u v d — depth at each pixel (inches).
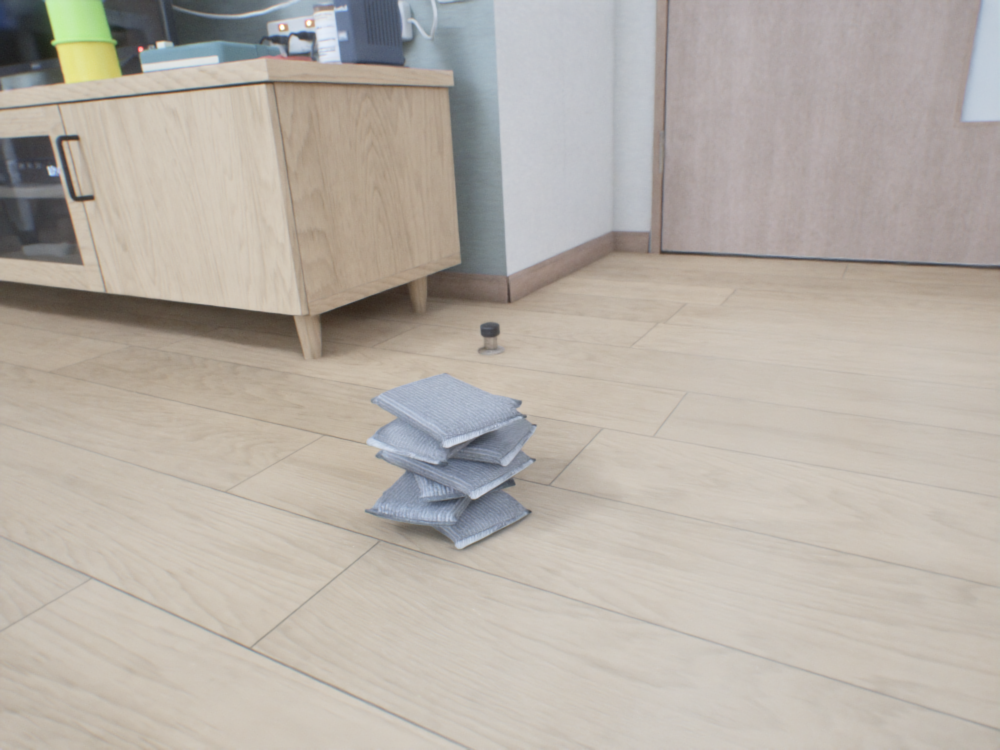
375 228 44.00
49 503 27.85
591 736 16.09
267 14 57.45
